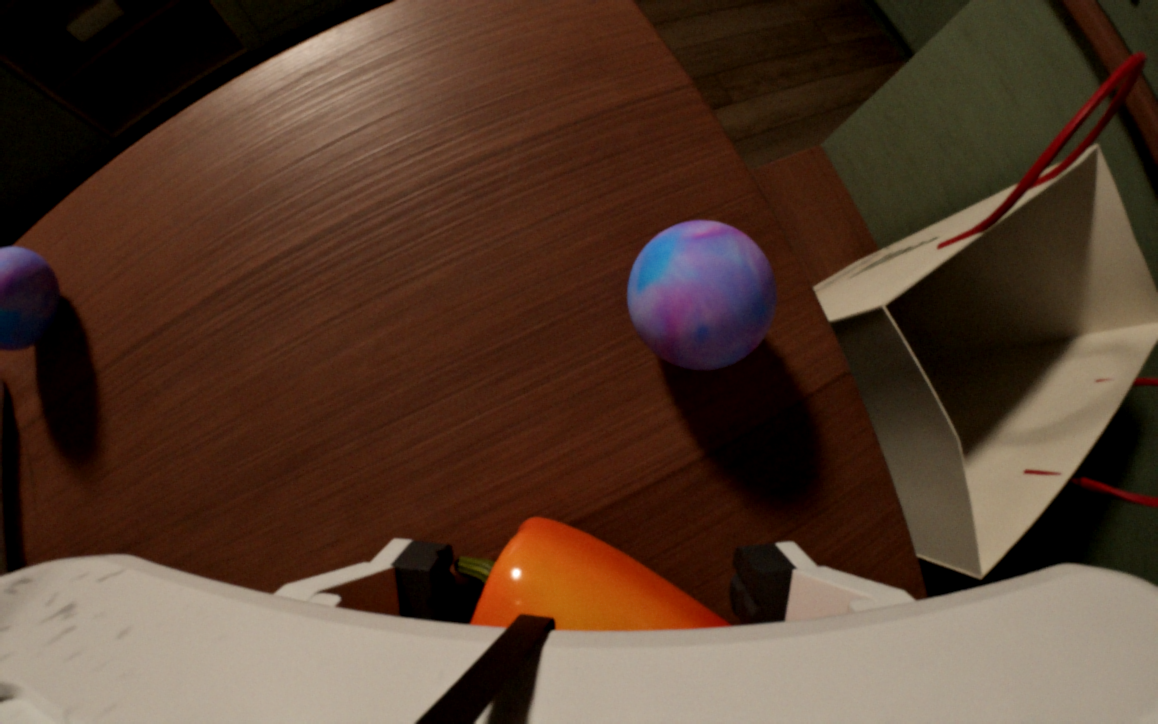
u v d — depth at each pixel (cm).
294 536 11.7
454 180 13.0
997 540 15.6
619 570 9.3
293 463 11.9
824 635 5.3
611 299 12.8
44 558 10.9
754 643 5.3
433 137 13.1
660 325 10.1
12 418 11.3
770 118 115.0
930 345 41.2
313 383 12.2
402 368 12.4
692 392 12.7
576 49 13.7
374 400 12.3
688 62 115.7
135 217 12.4
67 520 11.2
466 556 11.9
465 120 13.2
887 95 36.7
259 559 11.6
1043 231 24.1
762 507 12.4
